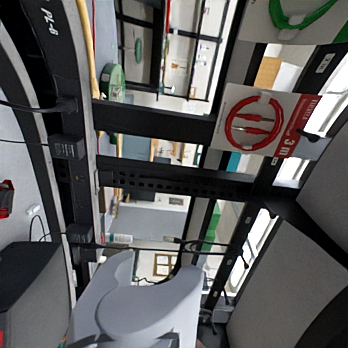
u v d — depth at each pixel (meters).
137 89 3.190
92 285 0.158
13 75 0.383
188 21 3.319
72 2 0.344
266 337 0.654
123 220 4.897
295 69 0.587
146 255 4.683
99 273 0.173
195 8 3.255
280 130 0.406
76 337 0.121
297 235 0.543
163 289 0.163
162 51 2.883
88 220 0.540
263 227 3.228
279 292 0.595
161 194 6.805
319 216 0.482
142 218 5.034
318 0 0.336
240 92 0.386
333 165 0.464
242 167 0.764
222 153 0.637
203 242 0.592
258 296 0.698
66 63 0.352
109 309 0.138
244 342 0.780
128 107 0.510
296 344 0.516
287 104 0.400
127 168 0.512
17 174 0.438
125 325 0.128
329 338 0.444
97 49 0.785
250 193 0.549
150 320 0.133
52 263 0.427
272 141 0.419
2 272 0.394
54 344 0.550
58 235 0.594
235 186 0.605
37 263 0.406
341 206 0.436
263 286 0.674
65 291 0.520
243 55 0.559
